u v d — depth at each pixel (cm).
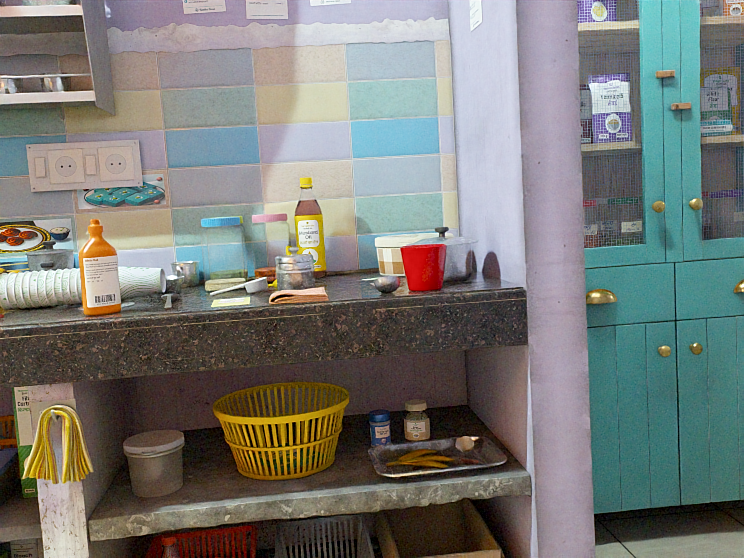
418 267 155.5
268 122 200.4
